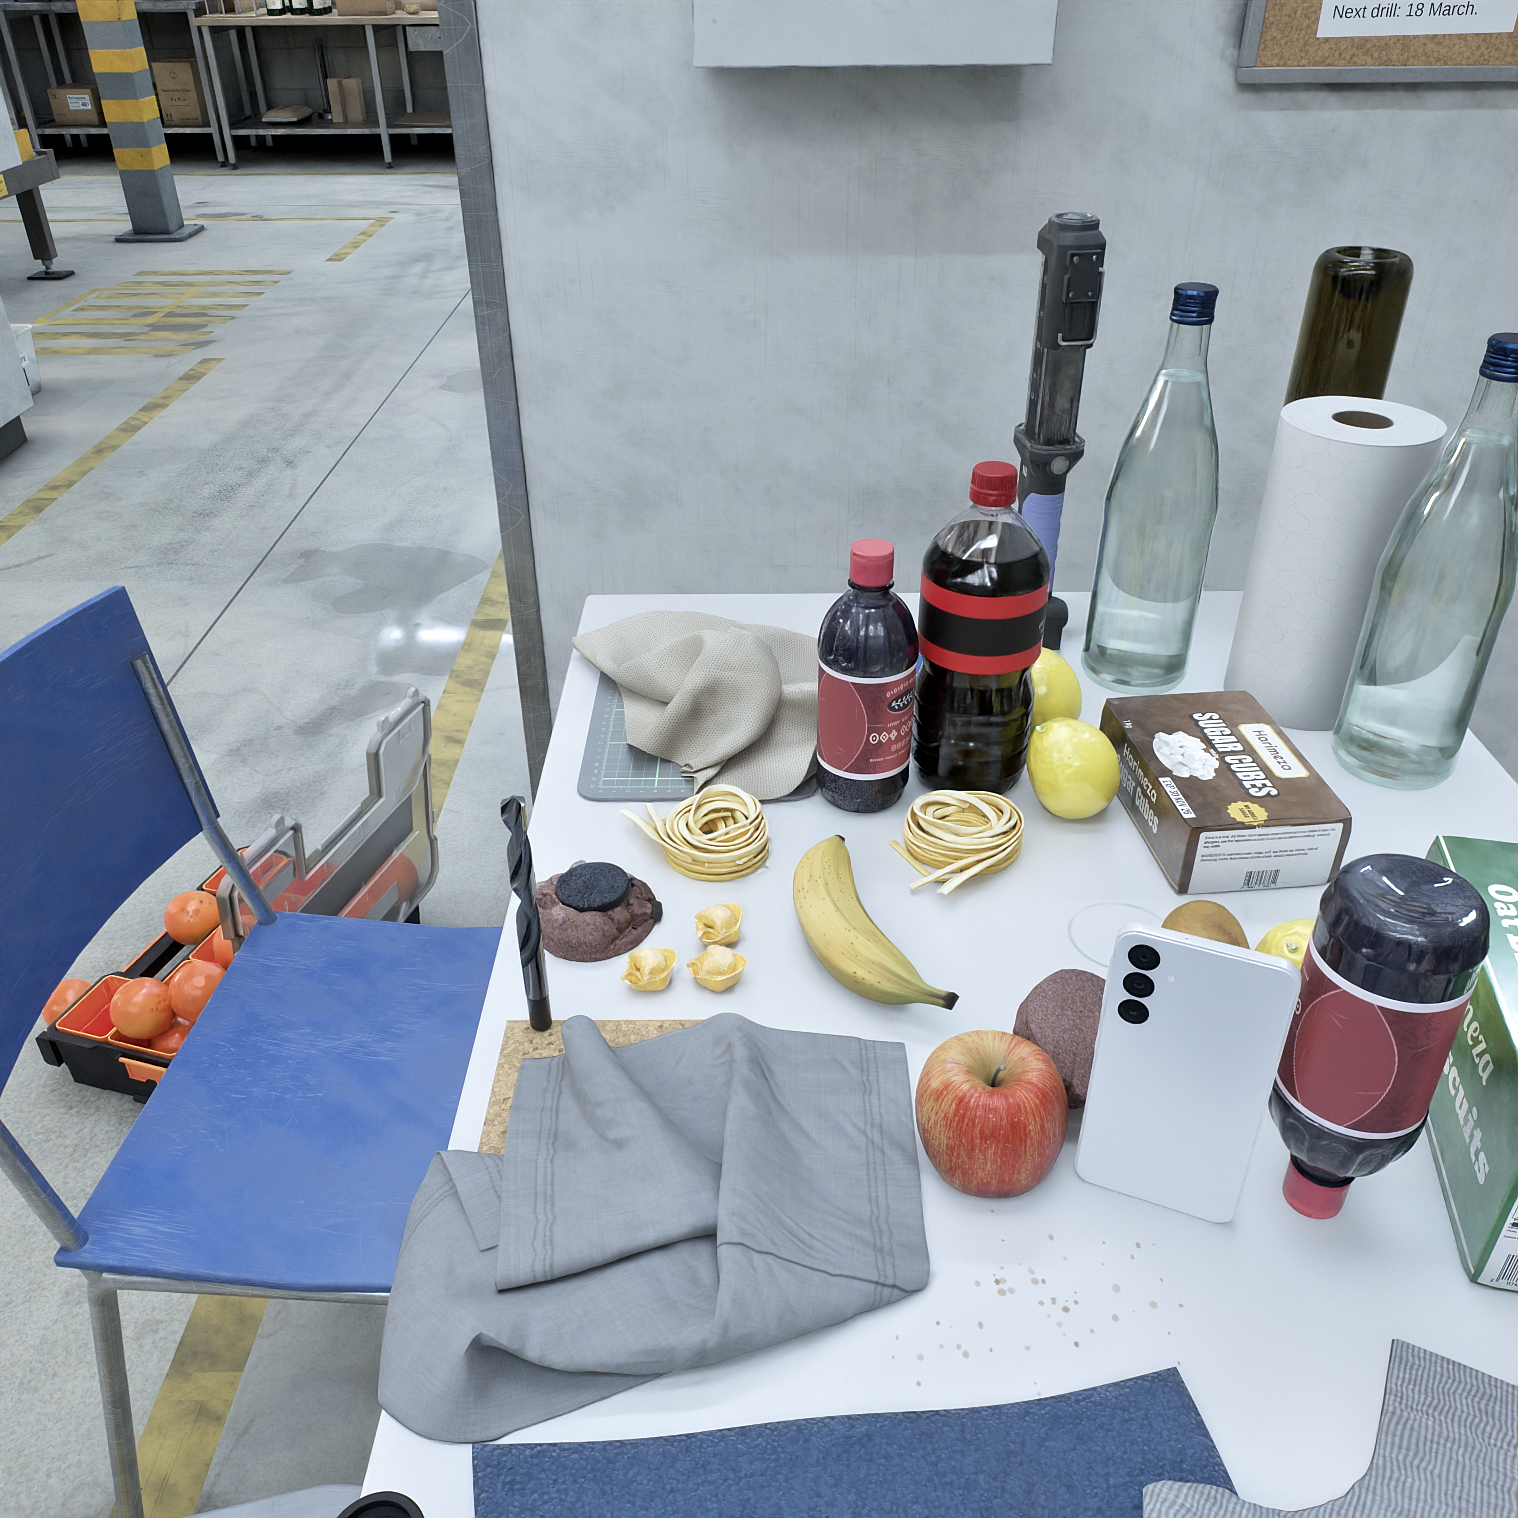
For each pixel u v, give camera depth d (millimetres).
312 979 1239
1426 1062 562
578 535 1750
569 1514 523
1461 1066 647
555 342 1614
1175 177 1512
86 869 1102
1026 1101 627
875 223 1539
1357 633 982
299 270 5678
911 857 890
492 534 3239
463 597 2940
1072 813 911
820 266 1565
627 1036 749
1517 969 634
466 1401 555
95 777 1112
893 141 1492
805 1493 529
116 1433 1090
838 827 924
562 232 1545
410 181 7571
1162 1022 594
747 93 1466
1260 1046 579
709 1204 624
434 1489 537
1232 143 1493
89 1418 1335
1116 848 901
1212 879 852
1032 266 1565
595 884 827
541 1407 564
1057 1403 561
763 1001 776
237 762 2372
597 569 1777
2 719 1014
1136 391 1646
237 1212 1019
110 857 1130
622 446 1684
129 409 4083
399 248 6042
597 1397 568
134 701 1148
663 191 1520
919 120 1480
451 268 5691
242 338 4765
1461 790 957
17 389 3713
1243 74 1434
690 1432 556
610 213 1533
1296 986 556
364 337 4766
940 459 1693
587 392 1647
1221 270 1567
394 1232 1004
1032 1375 577
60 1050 1689
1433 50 1425
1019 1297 609
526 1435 556
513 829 682
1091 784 892
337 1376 1372
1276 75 1435
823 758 925
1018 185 1517
